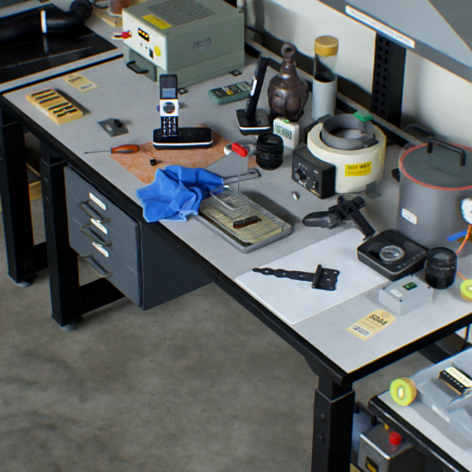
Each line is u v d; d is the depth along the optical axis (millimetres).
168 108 3619
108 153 3640
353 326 3026
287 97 3720
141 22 3902
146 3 3998
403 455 3617
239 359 4166
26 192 4278
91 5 4301
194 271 3708
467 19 2903
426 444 2719
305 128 3674
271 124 3774
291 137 3643
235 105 3862
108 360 4159
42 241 4685
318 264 3199
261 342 4235
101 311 4361
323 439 3161
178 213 3396
